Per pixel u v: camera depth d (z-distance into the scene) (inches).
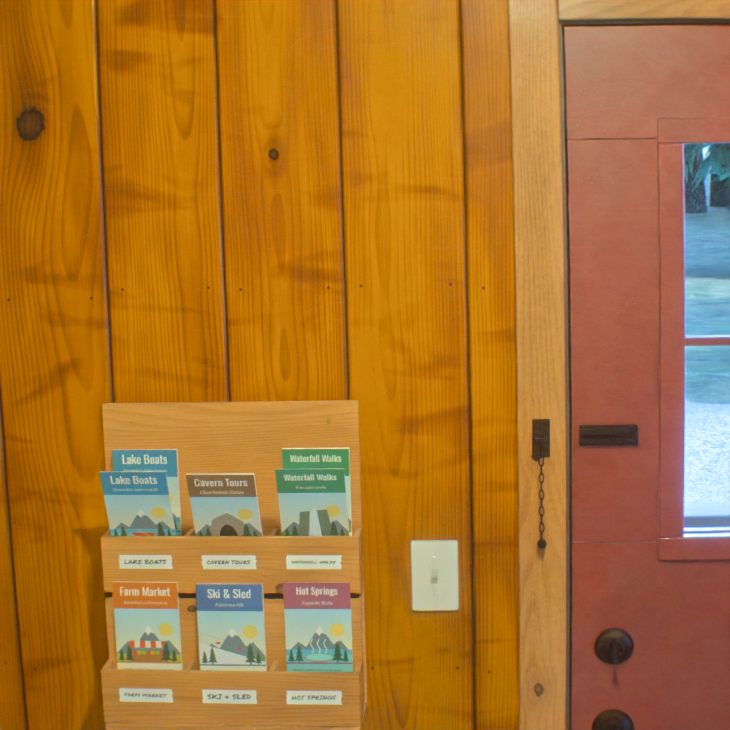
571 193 91.80
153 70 92.92
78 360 95.98
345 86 92.06
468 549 95.56
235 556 94.25
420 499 95.33
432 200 92.59
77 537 97.69
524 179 91.26
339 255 93.61
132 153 93.79
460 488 95.03
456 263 93.03
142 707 93.95
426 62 91.42
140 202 94.19
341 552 93.64
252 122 92.88
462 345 93.72
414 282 93.41
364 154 92.55
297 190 93.26
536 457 93.57
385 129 92.22
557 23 89.78
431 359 94.00
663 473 93.47
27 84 93.74
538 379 92.92
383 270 93.47
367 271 93.57
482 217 92.49
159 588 94.85
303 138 92.77
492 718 97.03
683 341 92.20
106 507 94.07
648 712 96.06
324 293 94.03
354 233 93.31
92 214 94.56
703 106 90.32
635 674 95.76
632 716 96.19
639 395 93.20
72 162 94.20
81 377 96.12
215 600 94.29
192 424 95.57
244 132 93.01
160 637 95.22
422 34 91.19
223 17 92.09
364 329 94.11
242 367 95.13
